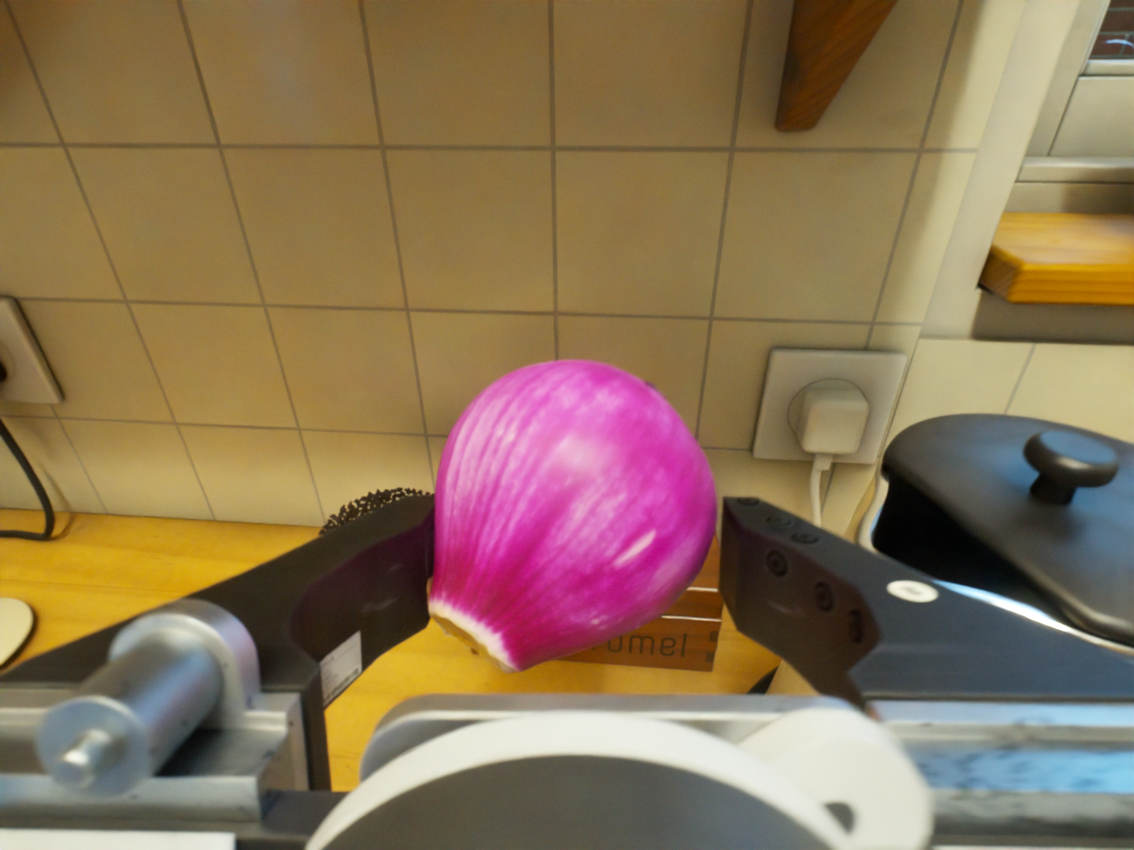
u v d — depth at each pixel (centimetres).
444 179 36.1
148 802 6.8
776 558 12.5
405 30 32.3
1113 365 38.2
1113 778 6.7
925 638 8.9
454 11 31.7
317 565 11.4
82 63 34.6
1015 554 18.4
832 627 11.1
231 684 7.4
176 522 52.8
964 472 21.3
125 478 51.2
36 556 49.3
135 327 43.4
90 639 8.9
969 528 19.8
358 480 48.9
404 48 32.8
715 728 5.6
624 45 31.8
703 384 41.6
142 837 6.5
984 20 29.8
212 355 44.0
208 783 6.7
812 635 11.7
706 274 37.6
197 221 38.9
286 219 38.3
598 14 31.2
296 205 37.7
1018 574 18.3
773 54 31.4
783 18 30.5
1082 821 6.5
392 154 35.6
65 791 6.8
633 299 38.9
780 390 40.3
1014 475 20.9
